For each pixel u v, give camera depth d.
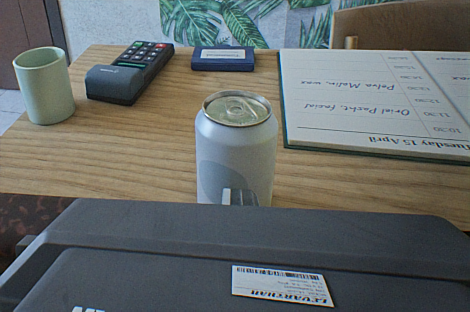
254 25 1.609
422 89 0.488
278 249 0.077
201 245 0.081
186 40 1.748
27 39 2.042
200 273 0.074
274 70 0.600
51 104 0.523
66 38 1.972
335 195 0.368
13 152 0.492
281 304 0.064
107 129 0.512
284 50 0.633
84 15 1.868
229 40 1.678
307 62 0.588
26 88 0.515
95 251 0.085
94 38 1.913
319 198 0.368
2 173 0.457
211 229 0.087
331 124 0.448
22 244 0.111
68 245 0.088
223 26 1.656
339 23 0.687
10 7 1.977
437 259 0.070
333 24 0.701
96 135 0.503
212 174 0.315
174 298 0.067
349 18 0.689
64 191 0.418
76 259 0.082
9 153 0.491
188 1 1.655
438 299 0.063
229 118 0.303
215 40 1.700
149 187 0.408
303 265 0.074
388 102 0.472
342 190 0.373
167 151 0.457
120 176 0.428
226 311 0.063
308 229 0.084
